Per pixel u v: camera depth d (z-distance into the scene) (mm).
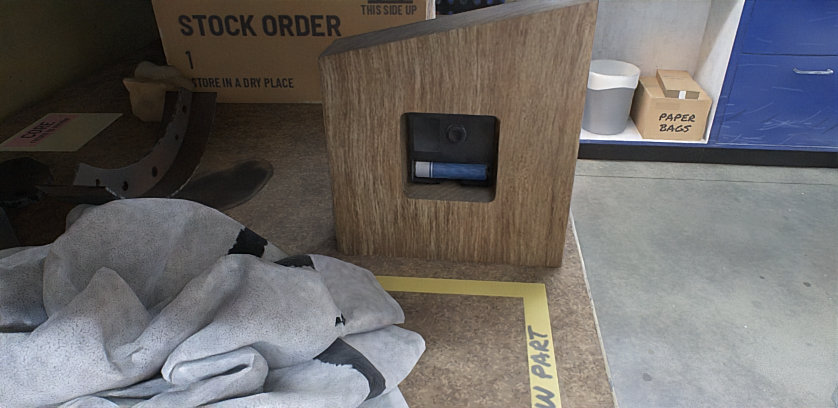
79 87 721
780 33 2155
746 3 2110
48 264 296
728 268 1860
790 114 2313
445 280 383
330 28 625
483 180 392
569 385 306
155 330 268
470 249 395
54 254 299
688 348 1551
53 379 242
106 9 796
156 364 276
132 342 271
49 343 242
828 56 2184
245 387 255
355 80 341
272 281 290
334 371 286
